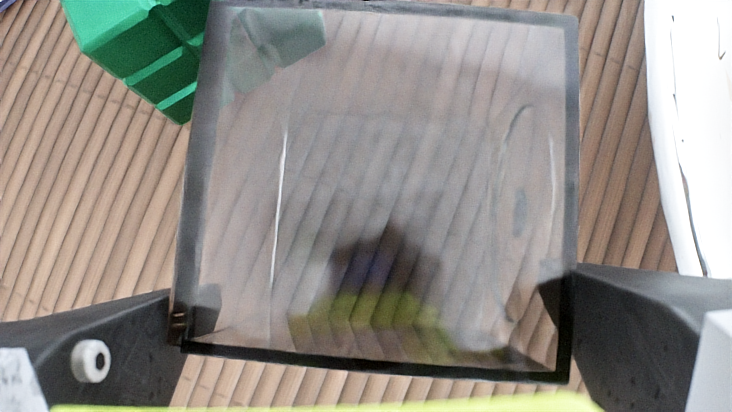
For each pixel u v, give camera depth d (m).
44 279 0.174
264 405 0.165
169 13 0.118
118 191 0.176
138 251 0.173
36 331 0.067
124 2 0.113
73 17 0.113
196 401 0.166
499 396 0.162
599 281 0.080
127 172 0.177
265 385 0.166
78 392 0.065
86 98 0.181
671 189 0.109
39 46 0.185
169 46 0.130
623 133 0.171
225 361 0.167
